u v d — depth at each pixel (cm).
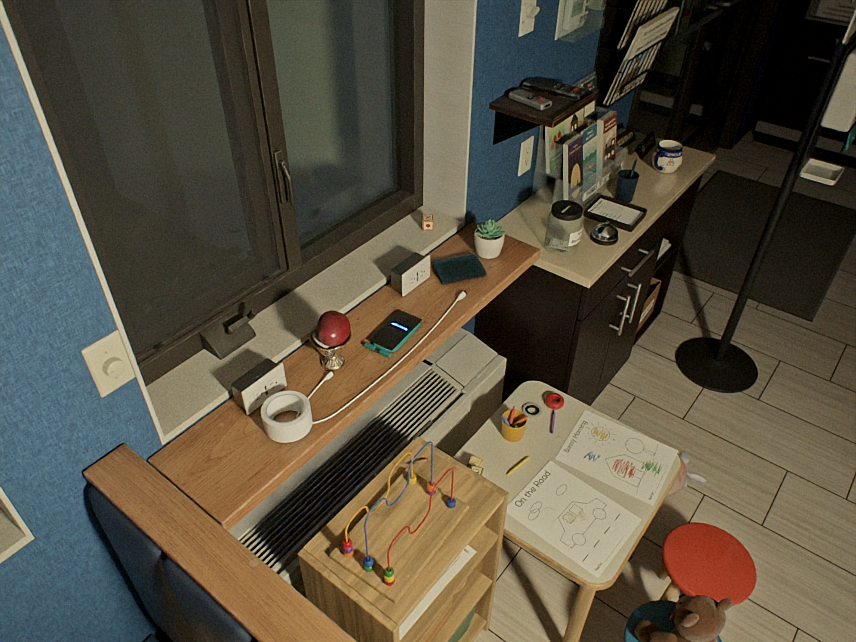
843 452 251.9
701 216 376.3
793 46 400.1
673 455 188.3
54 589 130.8
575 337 208.4
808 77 403.4
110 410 123.6
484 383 212.2
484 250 185.6
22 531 120.2
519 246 192.7
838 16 380.6
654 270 263.4
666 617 175.5
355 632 148.5
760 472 245.0
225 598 105.1
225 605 104.4
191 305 150.1
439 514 151.6
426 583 140.8
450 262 184.3
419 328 165.7
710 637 153.1
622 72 221.1
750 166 422.0
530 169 220.2
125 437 129.2
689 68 332.0
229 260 153.6
